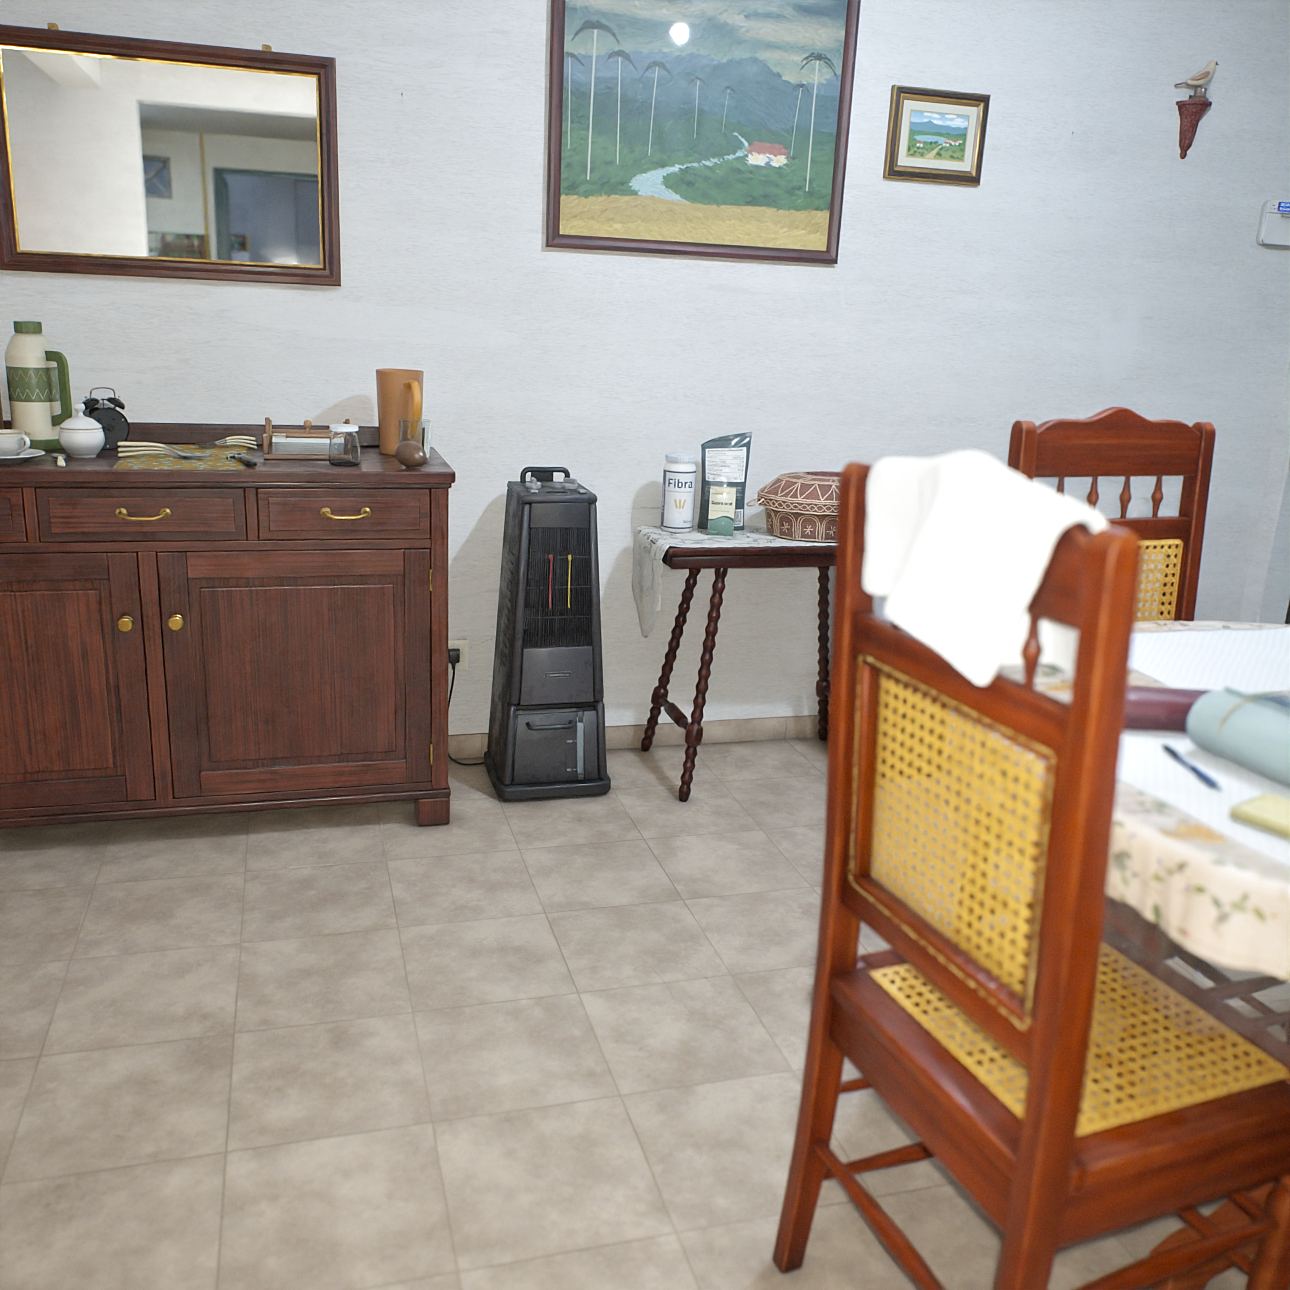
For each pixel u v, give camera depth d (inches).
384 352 115.81
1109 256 134.36
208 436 112.33
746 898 102.27
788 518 120.96
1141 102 130.11
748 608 134.48
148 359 110.24
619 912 98.91
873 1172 70.52
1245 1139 48.96
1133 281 136.10
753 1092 77.15
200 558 100.30
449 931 94.71
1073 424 77.21
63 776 102.61
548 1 110.92
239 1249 62.68
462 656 126.48
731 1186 68.85
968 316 131.70
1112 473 79.27
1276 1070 52.01
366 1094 75.16
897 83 122.13
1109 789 40.17
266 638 103.79
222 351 111.79
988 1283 62.84
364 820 113.61
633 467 126.05
